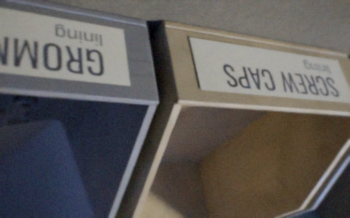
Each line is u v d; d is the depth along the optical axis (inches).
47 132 2.45
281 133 9.92
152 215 12.07
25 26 5.17
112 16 6.00
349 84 7.82
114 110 7.09
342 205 13.92
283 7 6.60
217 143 12.28
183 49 6.25
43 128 2.40
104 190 7.30
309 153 9.02
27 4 5.39
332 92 7.42
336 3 6.74
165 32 6.26
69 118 8.91
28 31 5.15
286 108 6.66
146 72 5.79
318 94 7.20
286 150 9.72
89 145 8.45
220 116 10.25
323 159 8.63
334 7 6.84
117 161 6.75
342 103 7.41
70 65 5.21
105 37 5.72
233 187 11.72
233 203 11.67
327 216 14.54
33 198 2.12
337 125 8.33
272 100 6.59
